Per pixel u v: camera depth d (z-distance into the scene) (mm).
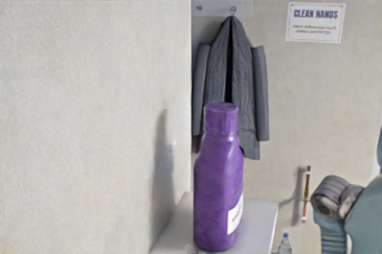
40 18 414
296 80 2659
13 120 390
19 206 411
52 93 444
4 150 383
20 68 393
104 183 582
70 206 501
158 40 730
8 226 398
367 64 2529
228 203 746
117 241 644
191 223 867
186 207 922
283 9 2541
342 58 2552
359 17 2457
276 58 2645
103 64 546
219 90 2680
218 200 739
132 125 656
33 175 427
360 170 2749
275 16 2565
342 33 2506
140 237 737
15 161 398
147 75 696
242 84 2632
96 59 527
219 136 746
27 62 401
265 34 2614
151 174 760
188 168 1004
